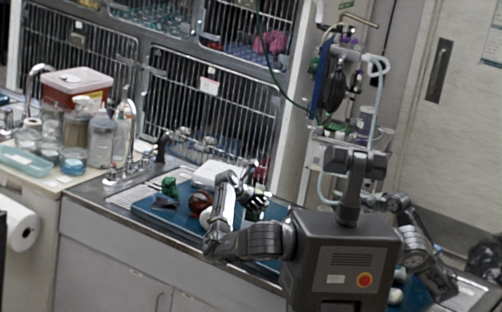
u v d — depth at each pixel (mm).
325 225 2620
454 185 5589
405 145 5651
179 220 3360
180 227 3312
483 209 5529
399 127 5592
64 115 3726
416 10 5388
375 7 5514
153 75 5585
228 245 2785
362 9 5388
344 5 5161
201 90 5279
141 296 3435
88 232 3486
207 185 3628
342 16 4963
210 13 5294
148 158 3791
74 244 3555
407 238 2723
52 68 3998
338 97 4763
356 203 2606
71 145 3743
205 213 3293
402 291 3138
